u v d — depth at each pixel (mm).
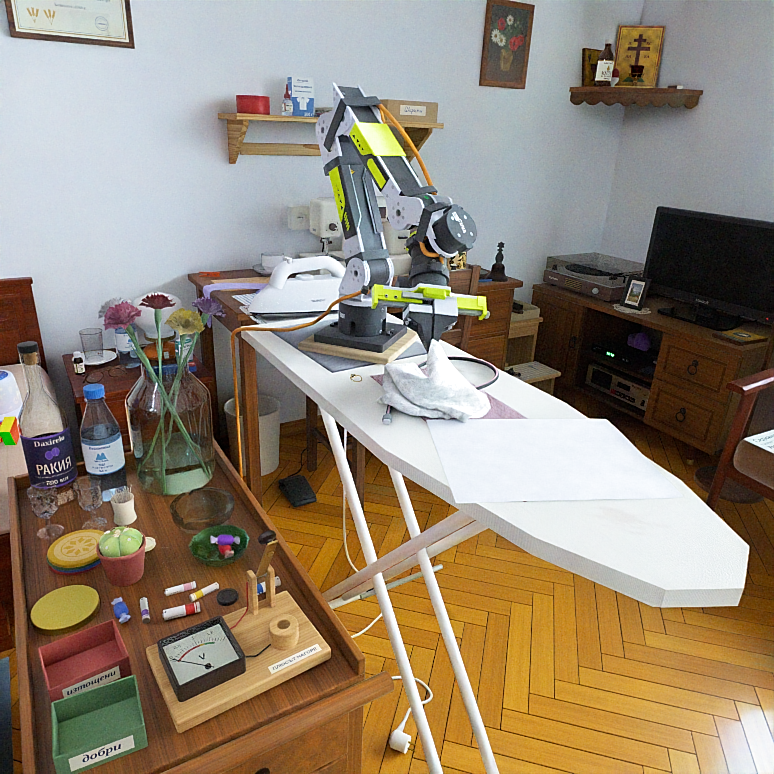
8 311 1905
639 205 3010
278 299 1373
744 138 2537
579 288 2879
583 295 2894
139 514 1078
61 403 2132
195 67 1972
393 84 2335
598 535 658
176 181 2065
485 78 2516
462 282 1905
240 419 2216
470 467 779
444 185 2615
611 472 780
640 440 2734
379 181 1010
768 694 1499
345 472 1217
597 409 3026
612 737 1375
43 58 1764
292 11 2060
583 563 626
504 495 721
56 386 2103
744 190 2572
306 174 2287
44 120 1818
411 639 1616
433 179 2577
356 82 2259
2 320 1902
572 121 2849
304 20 2090
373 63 2266
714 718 1431
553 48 2649
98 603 865
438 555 1939
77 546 954
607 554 628
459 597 1768
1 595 1408
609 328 2953
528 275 3058
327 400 953
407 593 1775
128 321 986
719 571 610
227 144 2106
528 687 1490
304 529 2037
